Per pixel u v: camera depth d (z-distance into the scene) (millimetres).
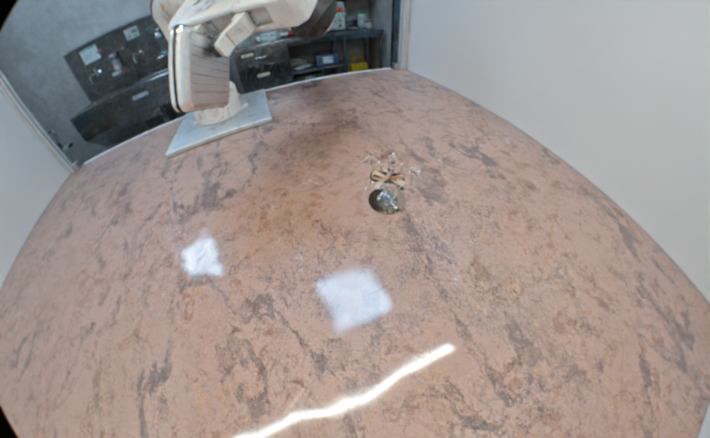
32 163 332
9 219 245
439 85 741
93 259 272
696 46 126
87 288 235
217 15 161
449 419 169
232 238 310
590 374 174
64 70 1074
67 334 180
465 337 222
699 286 204
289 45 1817
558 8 299
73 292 226
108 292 236
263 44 1694
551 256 282
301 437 159
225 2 159
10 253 235
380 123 527
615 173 339
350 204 352
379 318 240
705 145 166
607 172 355
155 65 1586
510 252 290
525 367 193
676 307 199
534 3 336
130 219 337
